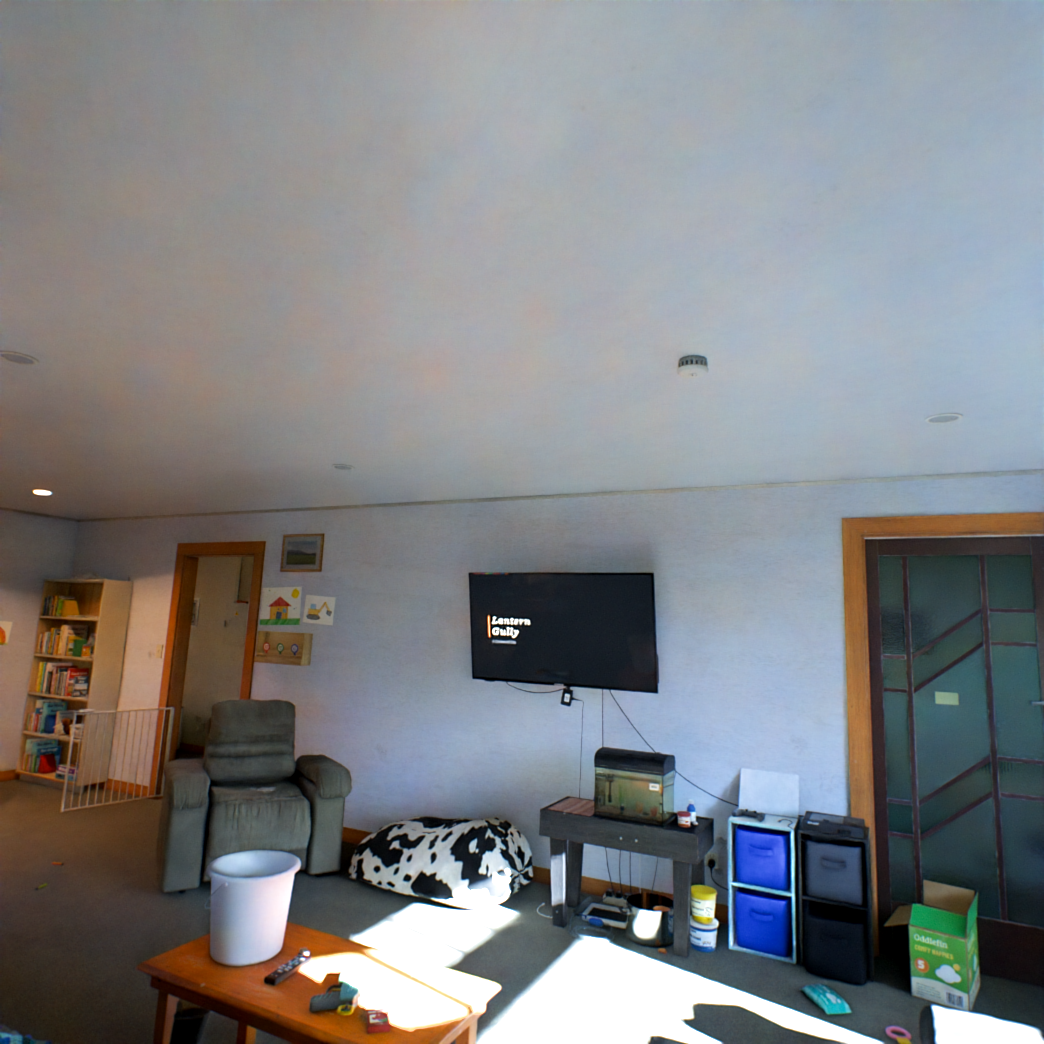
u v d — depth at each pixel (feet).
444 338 7.302
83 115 4.253
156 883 13.229
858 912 11.170
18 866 13.802
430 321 6.910
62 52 3.781
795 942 11.088
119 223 5.412
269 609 18.528
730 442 10.690
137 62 3.828
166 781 13.187
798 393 8.469
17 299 6.812
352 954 7.793
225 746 14.778
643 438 10.674
